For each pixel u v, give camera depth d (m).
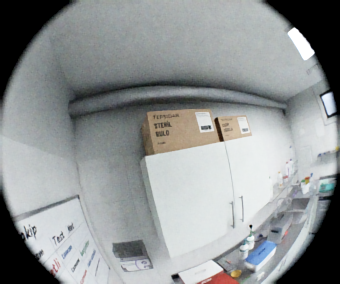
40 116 0.333
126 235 0.759
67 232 0.344
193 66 0.855
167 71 0.878
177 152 0.638
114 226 0.753
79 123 0.826
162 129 0.691
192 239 0.566
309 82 0.869
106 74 0.728
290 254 0.487
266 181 0.785
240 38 0.525
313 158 1.186
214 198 0.642
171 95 0.882
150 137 0.686
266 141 1.322
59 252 0.210
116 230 0.750
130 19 0.365
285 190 1.345
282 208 1.184
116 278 0.548
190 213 0.594
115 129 0.896
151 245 0.785
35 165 0.279
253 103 1.197
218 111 1.165
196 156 0.659
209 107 1.144
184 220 0.580
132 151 0.900
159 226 0.595
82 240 0.442
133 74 0.824
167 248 0.533
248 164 0.750
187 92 0.909
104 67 0.655
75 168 0.724
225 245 0.927
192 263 0.814
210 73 0.965
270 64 0.749
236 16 0.347
